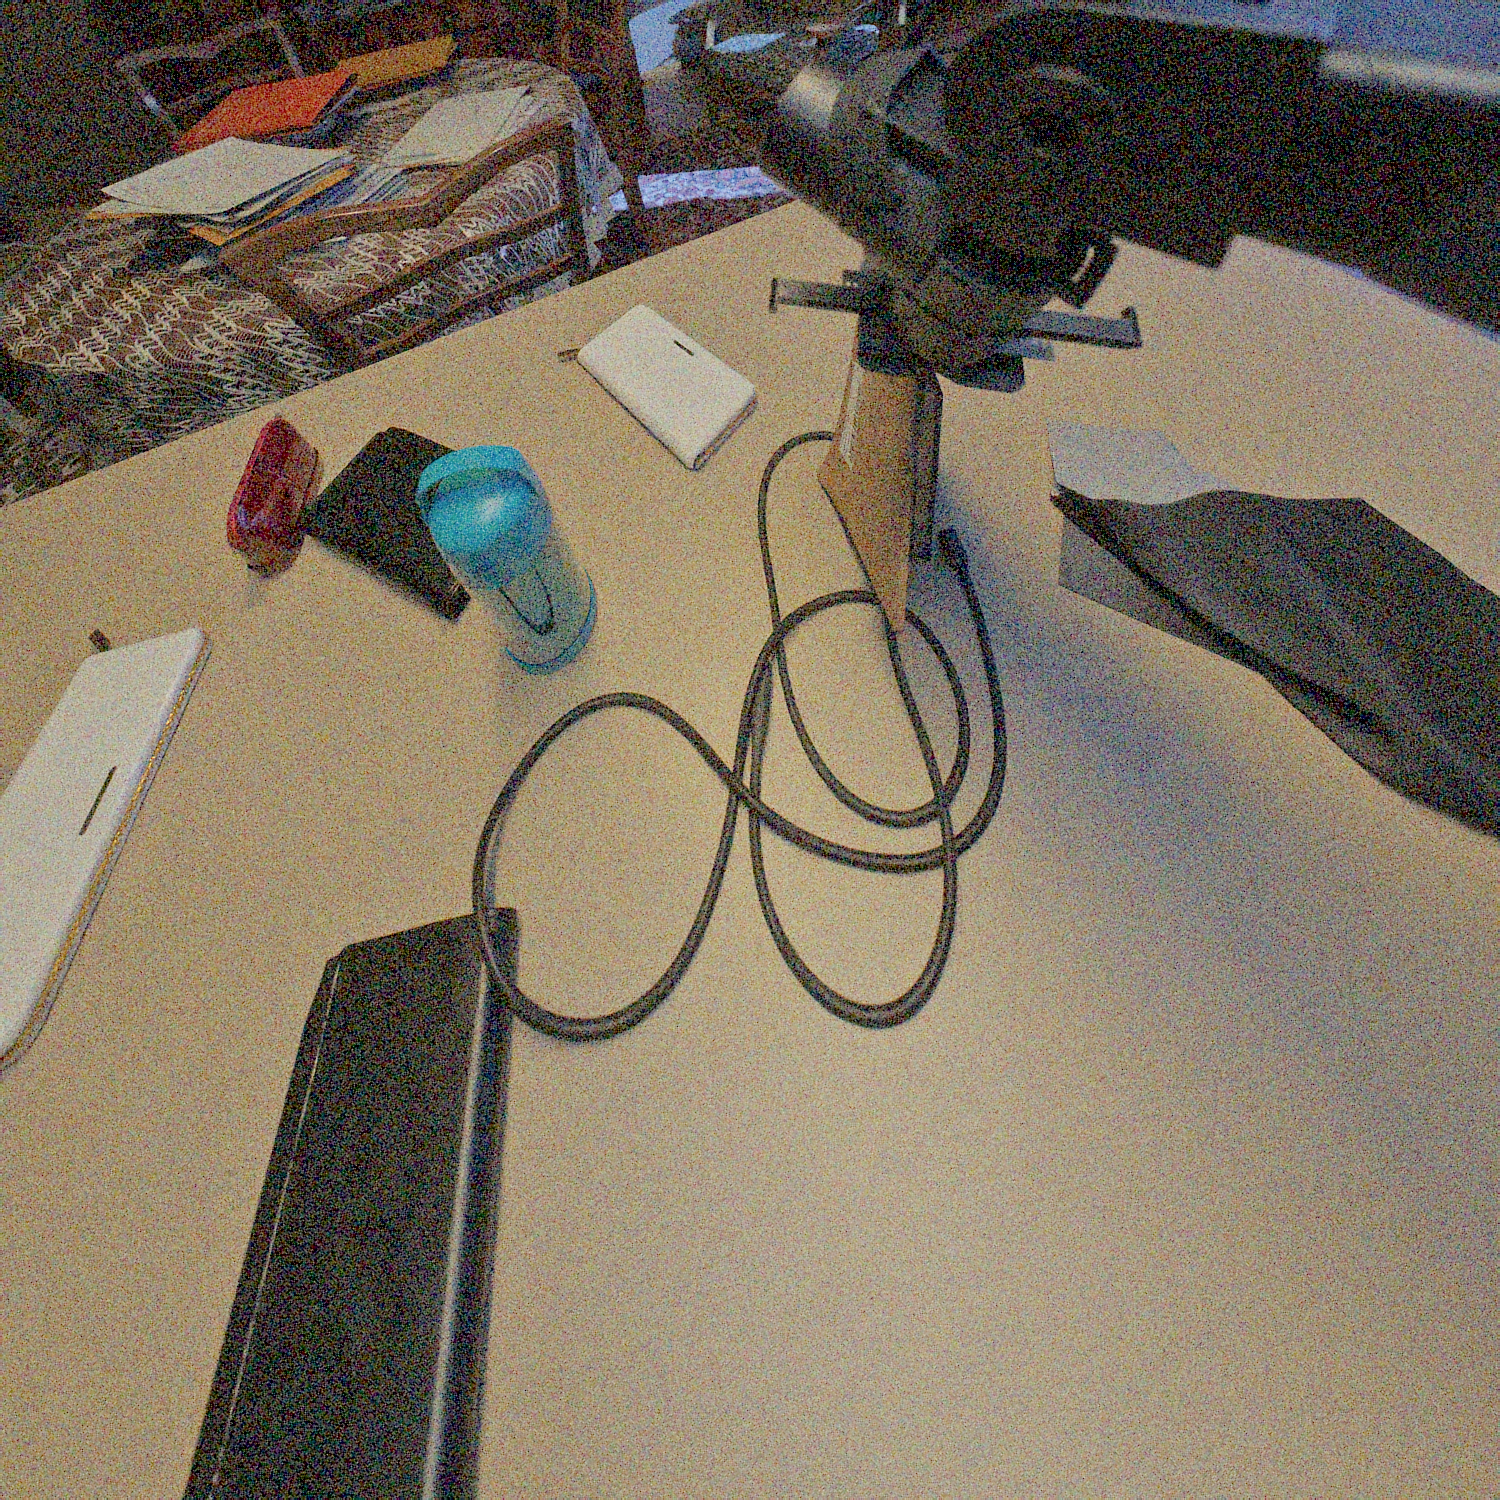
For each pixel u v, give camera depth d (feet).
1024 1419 0.694
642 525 1.653
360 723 1.371
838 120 0.693
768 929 1.026
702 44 8.884
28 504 2.063
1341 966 0.907
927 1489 0.673
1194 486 1.442
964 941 0.982
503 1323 0.787
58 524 1.972
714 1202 0.832
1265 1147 0.803
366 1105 0.894
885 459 1.186
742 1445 0.706
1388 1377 0.683
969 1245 0.781
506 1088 0.936
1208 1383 0.694
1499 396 1.572
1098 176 0.458
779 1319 0.761
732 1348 0.751
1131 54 0.424
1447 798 0.986
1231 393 1.698
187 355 2.821
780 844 1.107
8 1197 0.926
